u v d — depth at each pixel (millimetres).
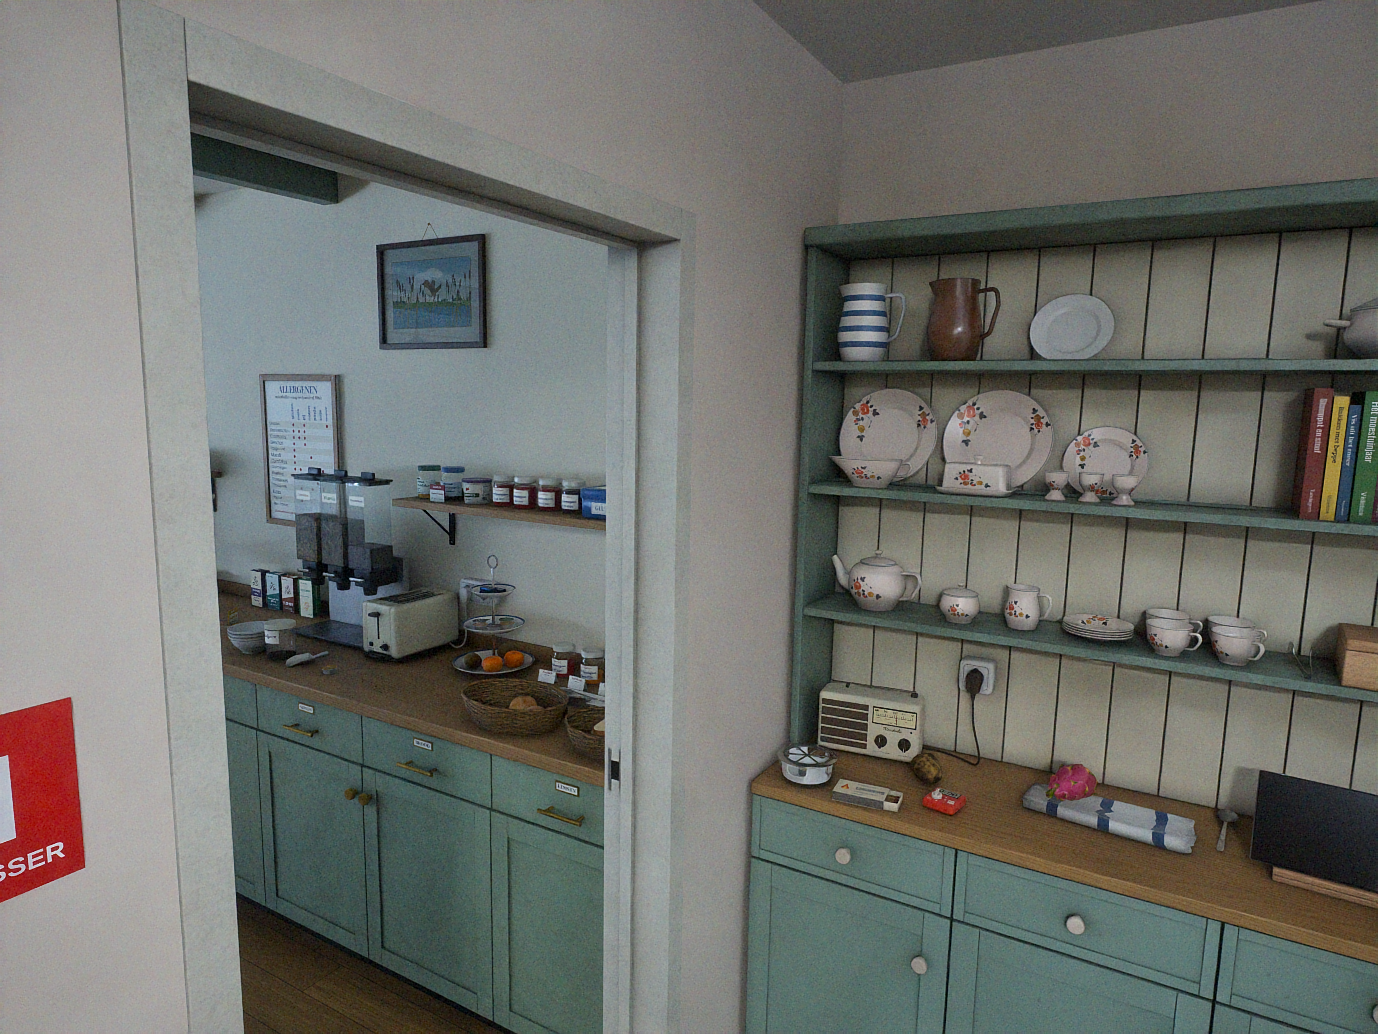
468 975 2348
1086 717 2001
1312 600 1756
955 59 1974
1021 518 2024
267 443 3460
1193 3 1678
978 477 1876
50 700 742
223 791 881
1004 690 2088
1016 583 2046
